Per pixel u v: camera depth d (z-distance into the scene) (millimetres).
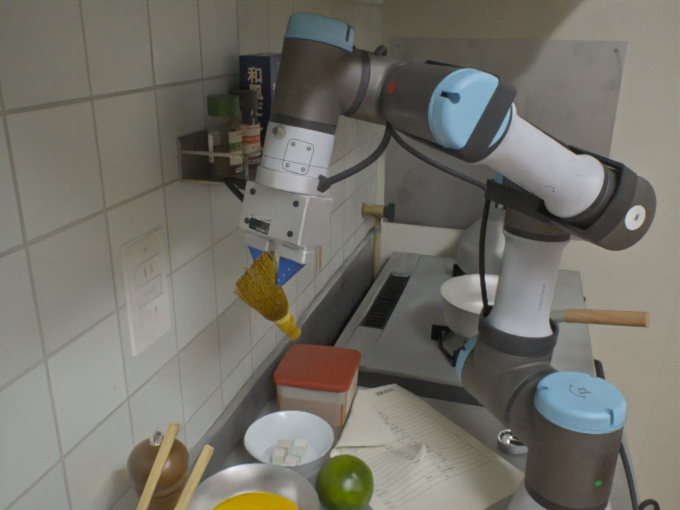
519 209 689
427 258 1604
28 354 507
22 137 476
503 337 726
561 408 636
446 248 1670
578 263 1585
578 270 1590
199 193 749
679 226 1489
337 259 1370
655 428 1670
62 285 537
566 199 581
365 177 1534
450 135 485
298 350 1003
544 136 555
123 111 591
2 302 475
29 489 525
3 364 483
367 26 1398
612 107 1443
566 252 1584
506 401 718
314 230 585
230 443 877
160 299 681
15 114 467
